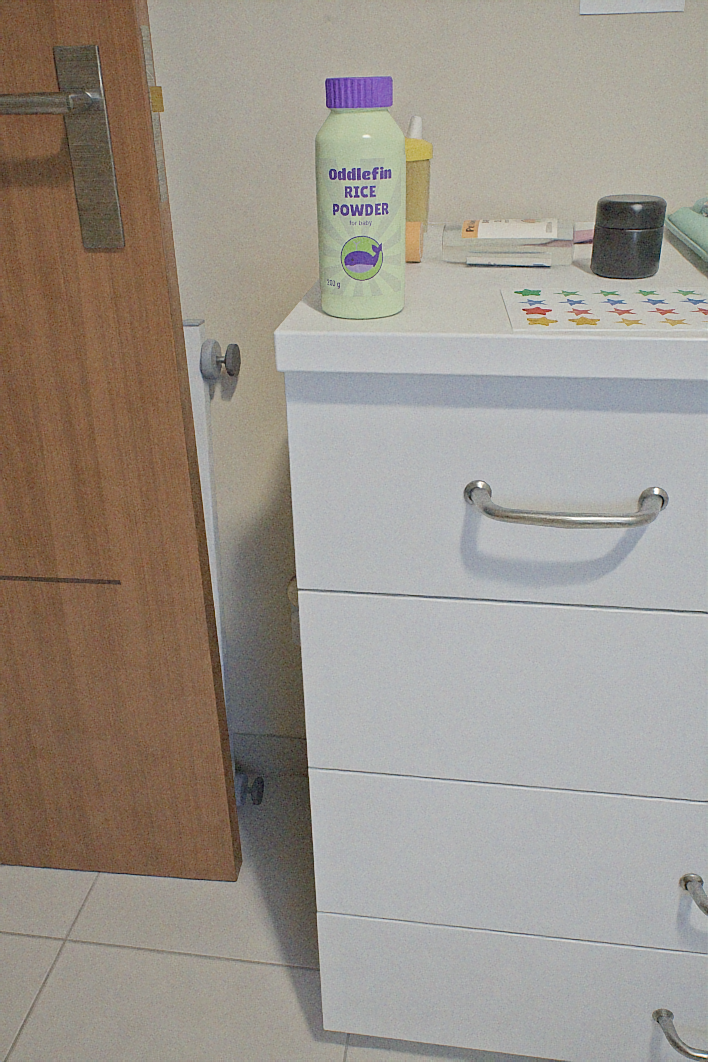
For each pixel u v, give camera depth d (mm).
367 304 631
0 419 978
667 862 811
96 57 796
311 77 997
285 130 1026
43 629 1105
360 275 621
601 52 945
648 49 938
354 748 804
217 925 1219
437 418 649
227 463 1233
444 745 787
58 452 989
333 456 675
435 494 677
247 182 1059
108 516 1020
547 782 789
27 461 999
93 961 1174
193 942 1196
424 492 678
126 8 781
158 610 1072
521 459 654
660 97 956
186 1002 1119
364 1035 1075
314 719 795
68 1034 1085
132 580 1056
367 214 603
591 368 596
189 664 1104
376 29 966
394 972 935
